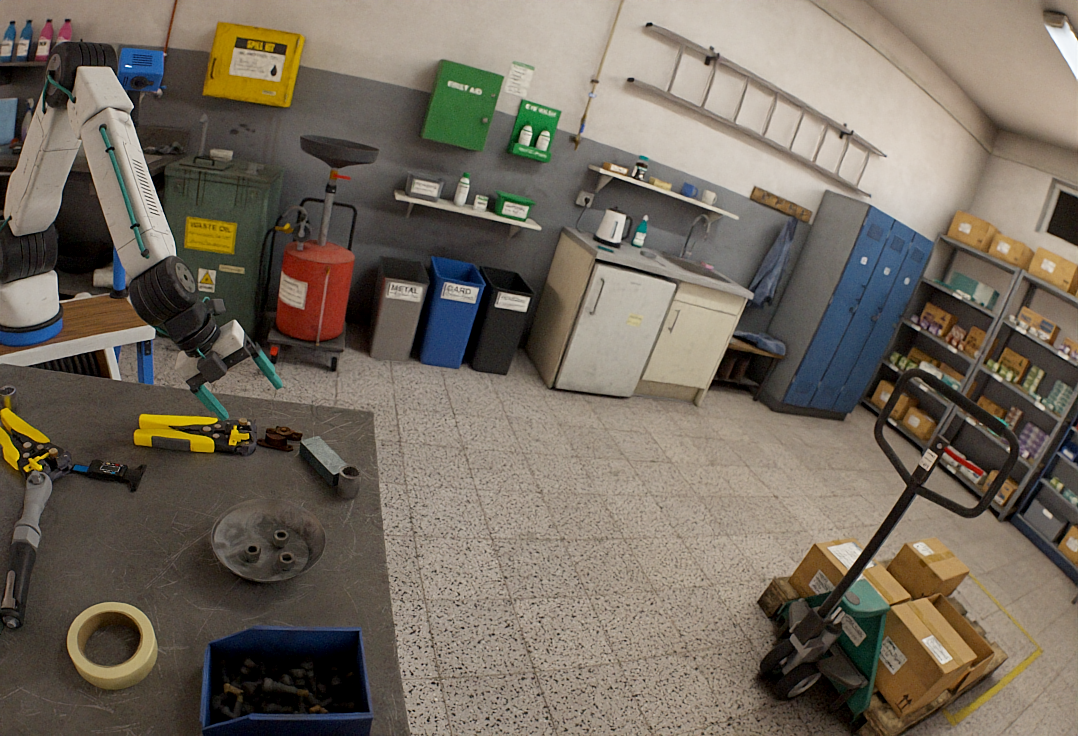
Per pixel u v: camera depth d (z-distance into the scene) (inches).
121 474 25.80
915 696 56.07
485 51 110.58
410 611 63.74
